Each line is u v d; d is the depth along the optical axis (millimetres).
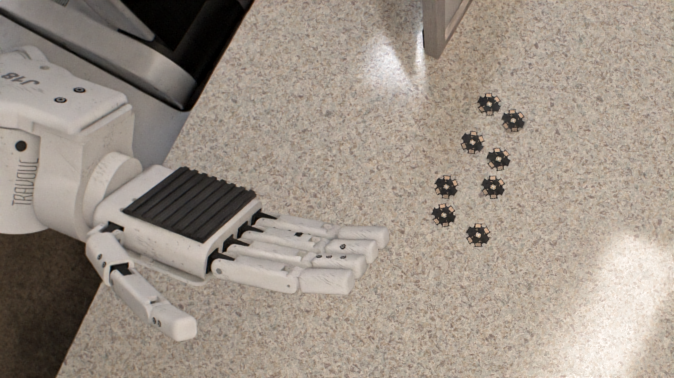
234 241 608
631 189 879
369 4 897
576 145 884
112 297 847
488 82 889
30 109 580
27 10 1258
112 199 597
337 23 893
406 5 898
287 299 853
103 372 836
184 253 584
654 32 903
